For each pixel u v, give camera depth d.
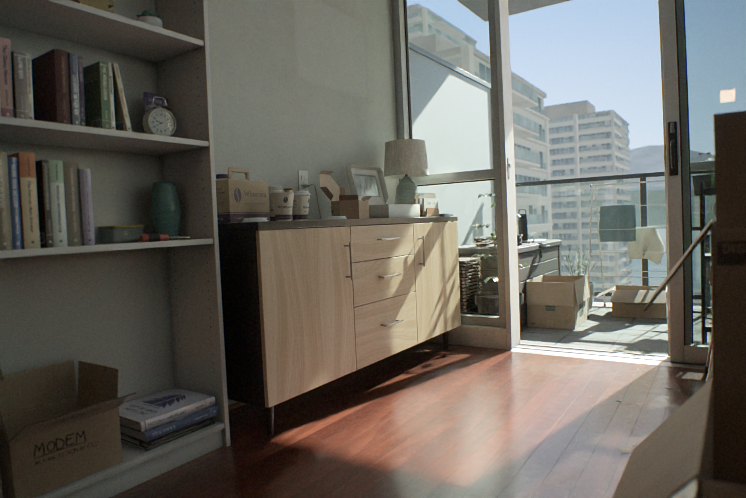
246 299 1.874
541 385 2.373
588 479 1.498
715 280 1.033
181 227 1.913
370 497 1.460
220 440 1.844
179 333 1.956
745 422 1.008
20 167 1.345
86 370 1.640
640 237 3.982
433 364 2.813
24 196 1.351
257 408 2.234
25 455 1.321
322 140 2.804
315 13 2.768
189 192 1.877
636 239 3.998
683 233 2.546
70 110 1.456
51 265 1.626
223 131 2.253
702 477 0.722
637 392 2.210
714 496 0.641
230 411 2.208
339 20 2.939
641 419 1.916
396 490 1.493
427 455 1.712
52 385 1.603
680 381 2.321
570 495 1.416
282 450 1.798
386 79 3.337
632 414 1.969
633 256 4.009
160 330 1.942
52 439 1.379
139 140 1.618
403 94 3.400
